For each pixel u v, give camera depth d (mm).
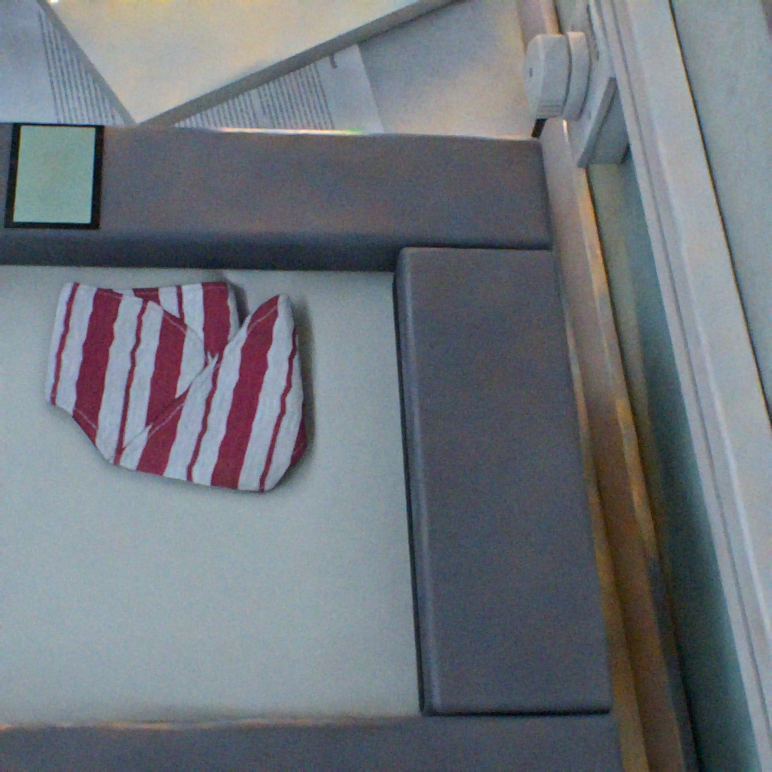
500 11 1145
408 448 698
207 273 755
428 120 1085
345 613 673
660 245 776
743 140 732
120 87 1046
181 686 649
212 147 757
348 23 1097
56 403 702
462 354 712
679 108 789
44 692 641
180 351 723
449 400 699
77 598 664
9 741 600
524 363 713
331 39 1089
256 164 755
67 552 674
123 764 600
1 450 695
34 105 1053
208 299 737
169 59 1063
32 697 640
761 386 716
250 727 613
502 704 629
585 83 889
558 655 642
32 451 697
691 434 736
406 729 619
